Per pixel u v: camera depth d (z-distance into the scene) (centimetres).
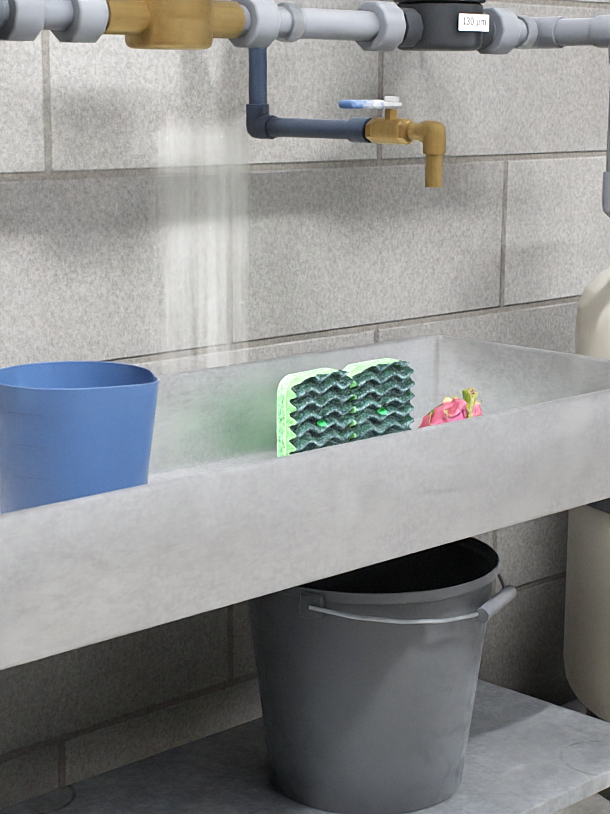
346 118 205.4
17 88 171.3
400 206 214.6
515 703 207.4
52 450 141.8
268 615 173.6
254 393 193.1
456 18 185.1
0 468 145.7
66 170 177.0
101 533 130.0
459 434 159.4
